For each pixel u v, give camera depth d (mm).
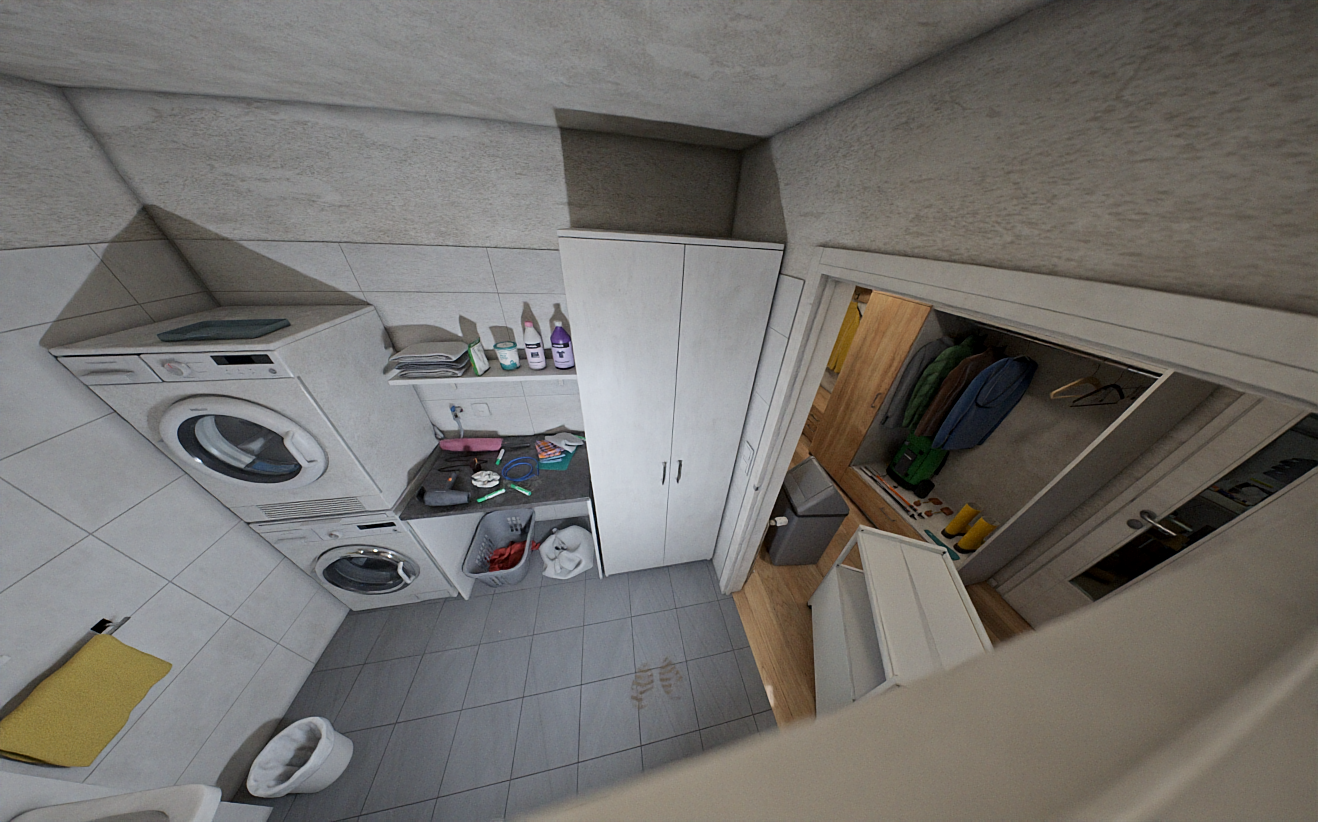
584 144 1237
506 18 544
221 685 1202
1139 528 1497
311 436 1142
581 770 1346
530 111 1028
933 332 2113
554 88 836
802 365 1072
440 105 1010
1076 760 60
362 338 1324
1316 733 52
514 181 1261
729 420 1485
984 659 76
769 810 54
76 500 892
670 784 56
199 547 1177
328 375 1150
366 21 566
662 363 1236
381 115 1078
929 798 56
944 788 57
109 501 958
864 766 59
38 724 750
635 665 1696
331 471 1252
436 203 1250
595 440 1393
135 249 1047
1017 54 441
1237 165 283
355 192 1180
